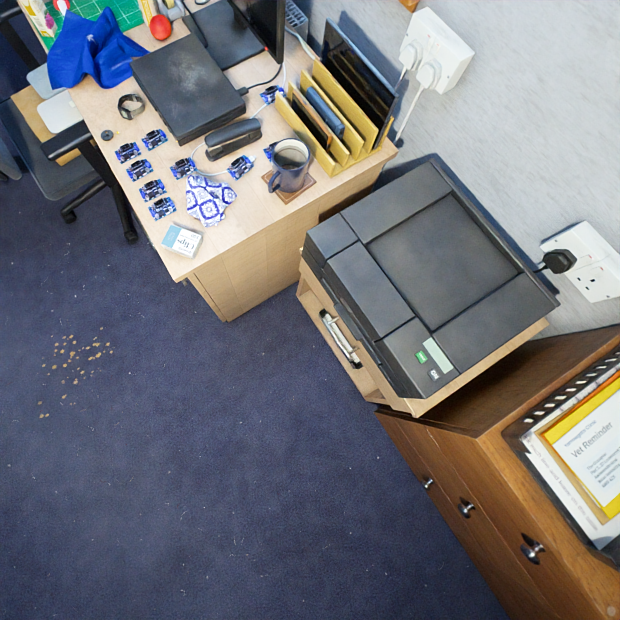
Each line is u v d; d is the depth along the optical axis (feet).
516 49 2.071
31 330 4.963
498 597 3.660
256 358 4.798
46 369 4.806
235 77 3.105
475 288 2.546
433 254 2.625
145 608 4.027
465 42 2.313
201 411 4.618
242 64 3.144
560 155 2.161
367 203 2.681
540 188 2.382
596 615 1.941
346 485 4.342
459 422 2.467
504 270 2.579
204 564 4.136
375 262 2.548
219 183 2.716
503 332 2.389
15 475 4.442
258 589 4.057
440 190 2.700
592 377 2.007
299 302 5.005
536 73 2.044
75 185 3.949
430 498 4.016
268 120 2.969
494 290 2.523
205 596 4.048
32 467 4.465
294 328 4.903
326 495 4.315
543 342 2.949
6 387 4.749
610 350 2.199
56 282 5.156
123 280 5.146
